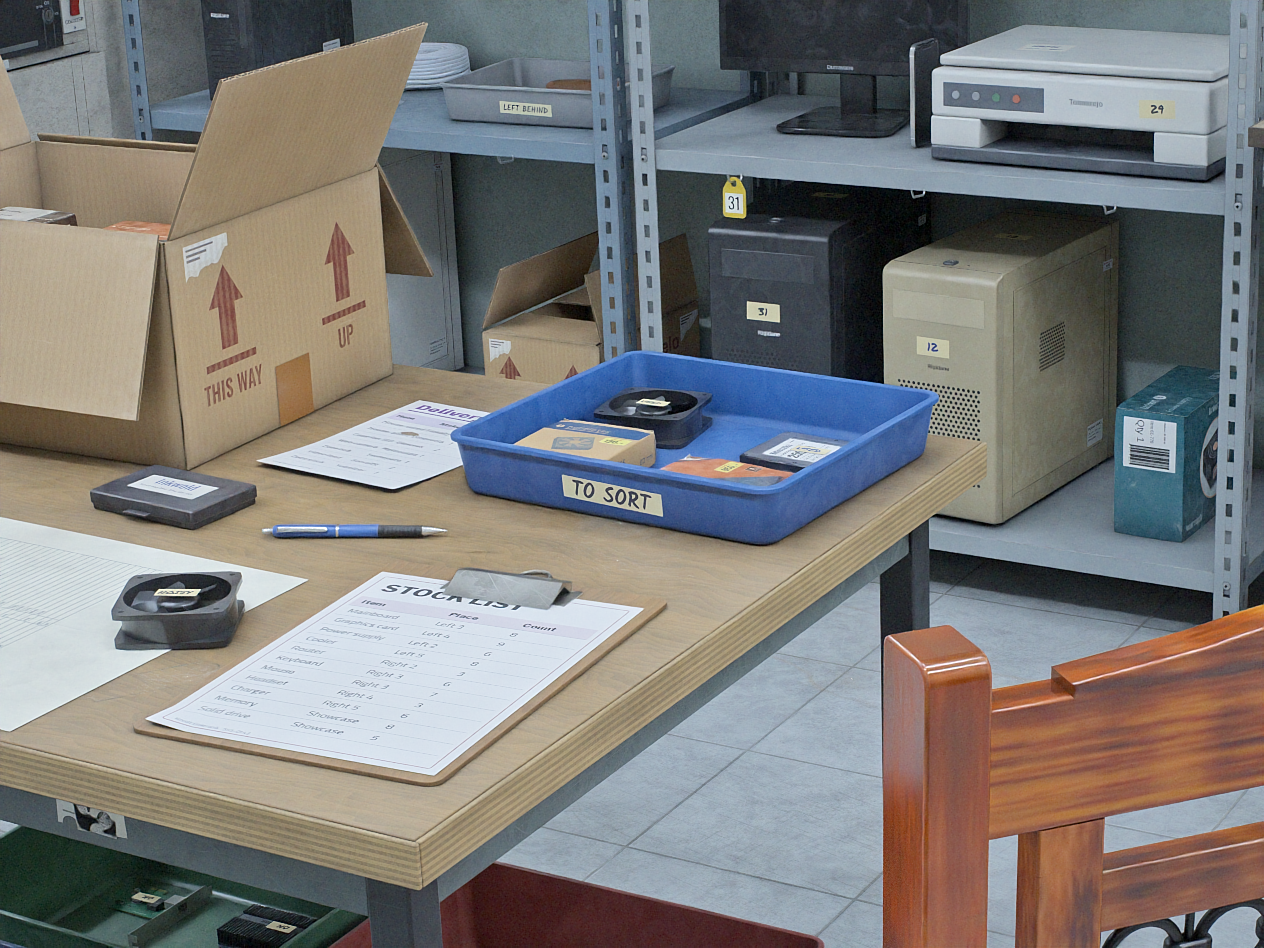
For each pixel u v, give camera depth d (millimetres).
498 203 4532
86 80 4252
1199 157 3421
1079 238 3805
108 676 1740
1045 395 3791
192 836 1635
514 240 4538
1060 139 3617
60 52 4218
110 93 4330
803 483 1931
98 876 2616
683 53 4255
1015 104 3541
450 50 4352
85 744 1639
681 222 4352
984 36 3976
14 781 1650
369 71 2207
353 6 4567
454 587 1851
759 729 3412
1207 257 3898
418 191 4446
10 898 2515
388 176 4372
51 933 2330
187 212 2089
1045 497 3857
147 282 2086
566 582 1832
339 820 1521
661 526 1965
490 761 1589
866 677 3558
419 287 4486
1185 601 3768
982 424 3689
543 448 2057
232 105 2050
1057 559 3658
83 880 2599
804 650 3657
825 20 3833
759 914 2938
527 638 1763
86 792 1618
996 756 1064
